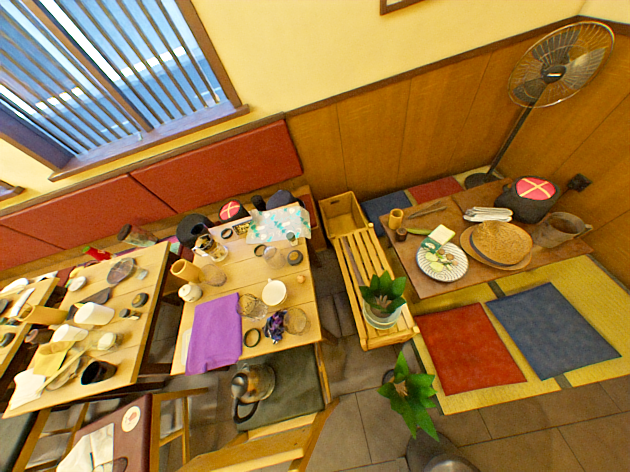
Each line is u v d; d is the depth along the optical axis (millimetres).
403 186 1821
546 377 989
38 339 896
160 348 1550
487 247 1010
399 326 883
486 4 923
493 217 1040
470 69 1137
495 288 1273
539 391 989
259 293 840
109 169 1203
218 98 1042
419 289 1056
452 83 1180
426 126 1376
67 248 1583
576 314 1078
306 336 710
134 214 1445
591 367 993
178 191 1362
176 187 1334
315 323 727
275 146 1237
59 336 864
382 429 1043
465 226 1187
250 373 752
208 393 1310
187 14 776
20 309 1107
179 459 1158
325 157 1424
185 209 1497
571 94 1133
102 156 1114
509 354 1059
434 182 1770
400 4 856
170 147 1170
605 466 831
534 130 1372
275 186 1546
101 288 1056
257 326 767
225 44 870
